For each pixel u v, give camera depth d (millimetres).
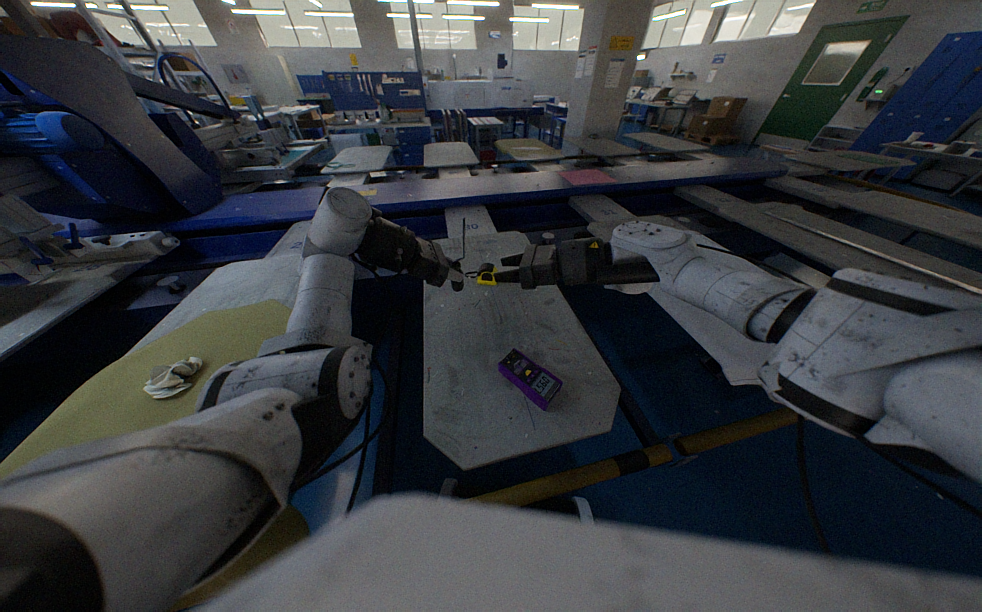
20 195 809
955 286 841
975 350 155
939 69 3611
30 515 89
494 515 61
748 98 6206
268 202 1357
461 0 7749
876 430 186
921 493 1078
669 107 5488
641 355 1609
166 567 109
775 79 5679
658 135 2887
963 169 3702
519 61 9017
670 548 56
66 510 94
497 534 56
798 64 5299
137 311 893
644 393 1418
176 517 115
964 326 156
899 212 1285
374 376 1502
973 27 3580
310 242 398
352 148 2424
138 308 889
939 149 2821
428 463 1166
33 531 86
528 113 5645
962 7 3633
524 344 665
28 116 811
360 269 1061
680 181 1643
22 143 825
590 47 3255
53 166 866
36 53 864
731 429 702
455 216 1325
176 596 118
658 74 8497
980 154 2528
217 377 235
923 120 3783
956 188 3770
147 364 621
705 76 7085
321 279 327
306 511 1039
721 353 640
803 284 270
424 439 1242
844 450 1201
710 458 1178
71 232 726
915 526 1000
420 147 3947
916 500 1060
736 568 52
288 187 1832
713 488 1093
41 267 678
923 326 168
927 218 1232
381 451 699
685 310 750
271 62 7426
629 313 1890
